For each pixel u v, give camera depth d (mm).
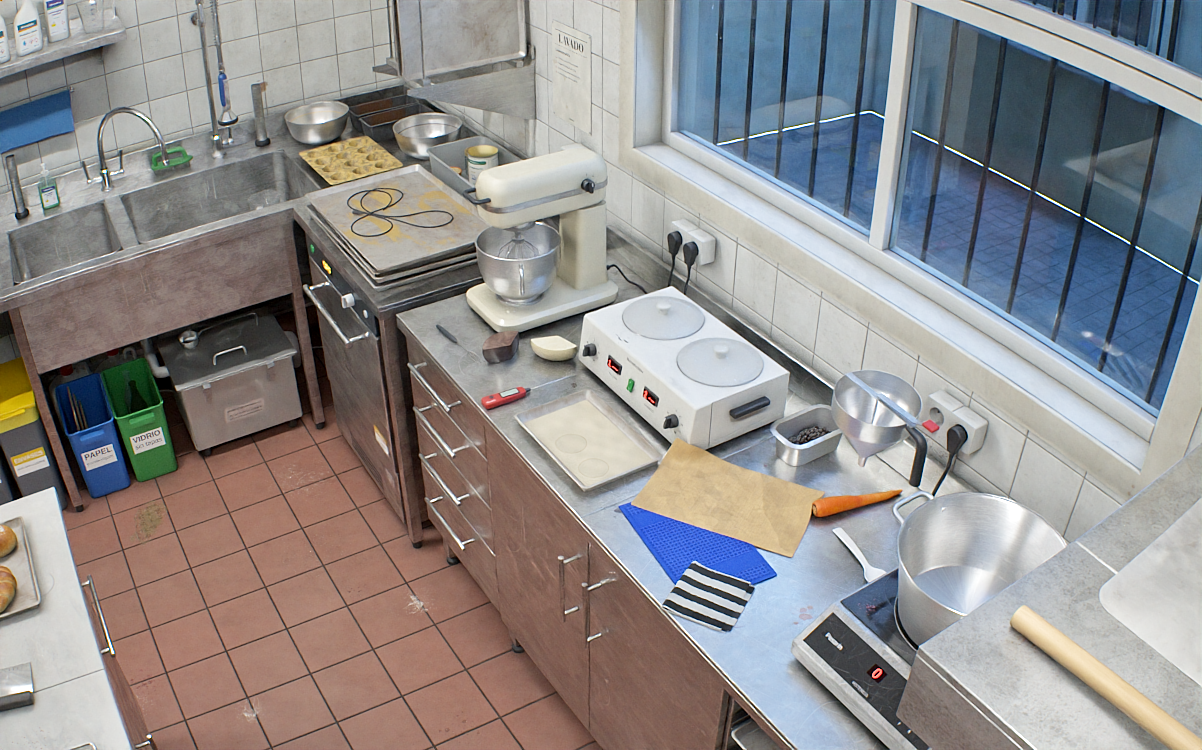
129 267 3075
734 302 2609
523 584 2595
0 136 3162
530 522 2413
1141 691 867
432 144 3505
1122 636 929
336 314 3239
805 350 2422
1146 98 1517
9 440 3136
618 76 2737
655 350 2363
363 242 2956
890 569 1976
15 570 1918
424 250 2911
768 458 2261
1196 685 864
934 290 2116
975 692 888
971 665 915
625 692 2244
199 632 2967
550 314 2670
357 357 3168
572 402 2424
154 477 3552
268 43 3656
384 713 2755
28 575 1910
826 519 2099
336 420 3854
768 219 2430
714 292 2673
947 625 1583
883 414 2069
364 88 3968
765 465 2241
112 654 1921
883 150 2117
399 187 3265
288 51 3716
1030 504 1930
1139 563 1010
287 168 3713
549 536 2337
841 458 2259
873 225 2217
